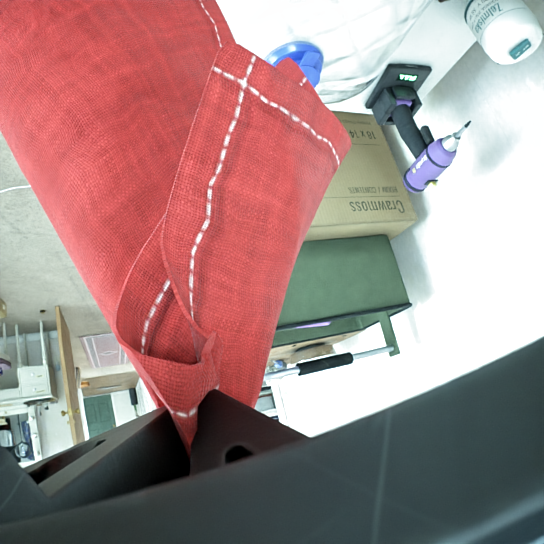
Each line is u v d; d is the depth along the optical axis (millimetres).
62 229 78
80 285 3265
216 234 77
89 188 75
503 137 715
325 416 1499
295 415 1743
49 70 77
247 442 55
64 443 3950
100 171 76
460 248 857
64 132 76
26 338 4165
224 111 75
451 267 887
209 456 54
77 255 76
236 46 74
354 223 840
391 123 737
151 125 85
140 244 77
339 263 871
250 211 80
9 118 80
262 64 78
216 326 79
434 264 935
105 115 78
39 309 3561
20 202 1972
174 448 59
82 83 78
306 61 399
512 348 754
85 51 79
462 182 827
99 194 75
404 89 690
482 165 772
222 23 112
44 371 3724
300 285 824
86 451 52
